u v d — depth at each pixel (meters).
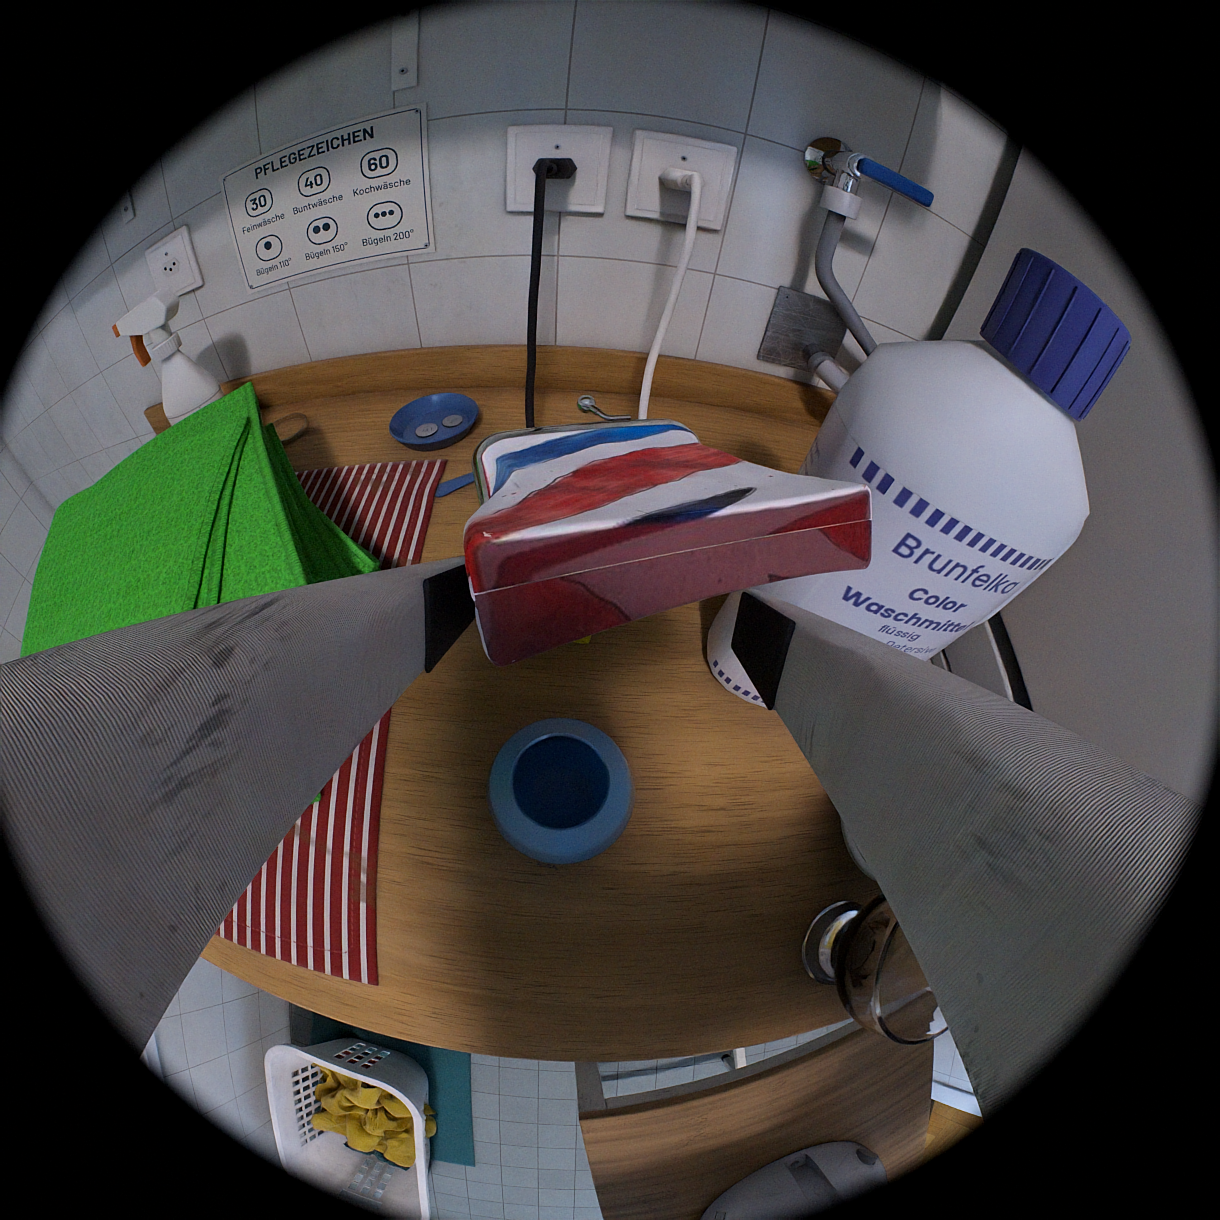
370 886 0.184
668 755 0.241
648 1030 0.157
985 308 0.216
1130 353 0.084
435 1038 0.144
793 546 0.090
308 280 0.288
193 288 0.238
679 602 0.082
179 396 0.249
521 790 0.217
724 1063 0.657
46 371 0.194
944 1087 0.350
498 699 0.250
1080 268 0.093
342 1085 0.490
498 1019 0.156
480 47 0.110
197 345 0.309
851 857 0.211
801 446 0.415
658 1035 0.156
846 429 0.119
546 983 0.170
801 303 0.321
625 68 0.138
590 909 0.193
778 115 0.159
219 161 0.124
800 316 0.334
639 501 0.086
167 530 0.160
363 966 0.159
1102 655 0.151
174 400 0.248
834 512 0.093
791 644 0.070
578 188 0.241
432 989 0.160
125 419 0.358
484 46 0.109
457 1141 0.480
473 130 0.187
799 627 0.069
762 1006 0.164
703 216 0.258
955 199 0.169
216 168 0.130
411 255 0.290
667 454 0.124
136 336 0.183
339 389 0.405
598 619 0.077
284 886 0.174
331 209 0.225
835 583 0.151
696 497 0.091
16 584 0.353
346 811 0.204
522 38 0.106
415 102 0.150
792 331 0.351
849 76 0.099
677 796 0.229
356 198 0.222
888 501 0.114
